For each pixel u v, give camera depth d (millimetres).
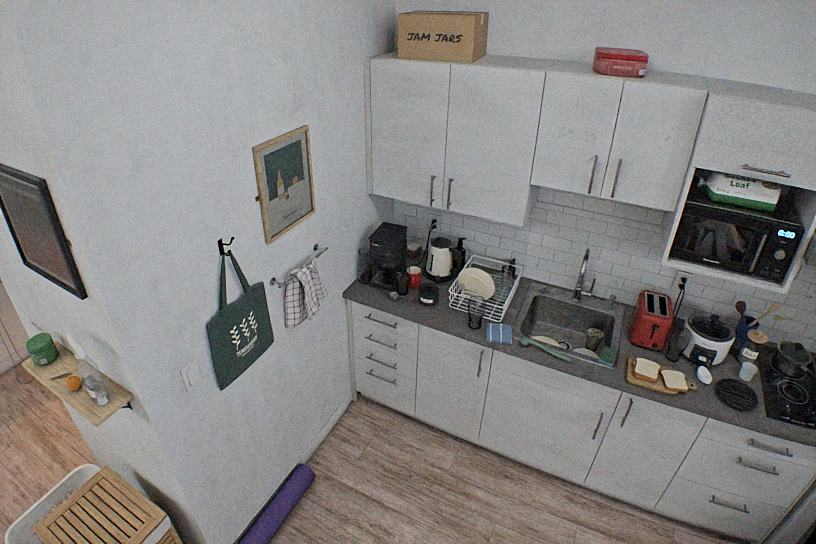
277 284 1966
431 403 2655
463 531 2256
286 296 2061
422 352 2508
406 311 2417
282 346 2171
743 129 1509
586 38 1983
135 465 1973
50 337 1632
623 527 2200
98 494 1830
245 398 2005
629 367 1992
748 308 2081
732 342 1918
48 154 1083
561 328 2510
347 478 2548
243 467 2106
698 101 1594
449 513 2346
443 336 2378
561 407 2189
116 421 1796
